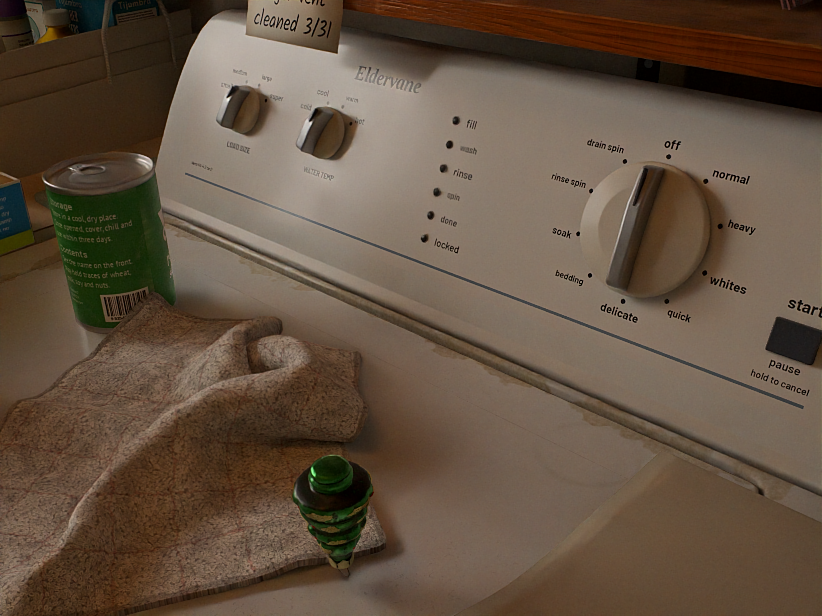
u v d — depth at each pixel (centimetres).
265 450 51.3
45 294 70.1
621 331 55.6
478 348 62.2
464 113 63.4
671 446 53.4
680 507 45.3
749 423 50.7
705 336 52.3
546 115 59.2
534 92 59.8
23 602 40.0
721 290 51.8
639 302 54.9
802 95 76.5
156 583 42.8
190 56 82.9
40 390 58.3
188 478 47.6
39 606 40.1
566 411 55.3
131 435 51.7
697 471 48.1
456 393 57.3
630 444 52.3
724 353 51.6
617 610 39.1
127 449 47.8
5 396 57.7
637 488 46.7
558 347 58.4
